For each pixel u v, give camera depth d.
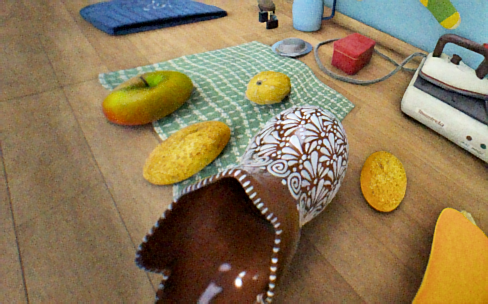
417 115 0.358
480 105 0.371
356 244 0.191
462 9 0.544
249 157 0.158
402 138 0.329
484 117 0.338
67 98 0.241
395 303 0.164
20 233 0.145
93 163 0.192
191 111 0.269
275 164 0.144
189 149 0.201
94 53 0.315
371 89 0.432
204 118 0.265
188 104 0.277
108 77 0.281
